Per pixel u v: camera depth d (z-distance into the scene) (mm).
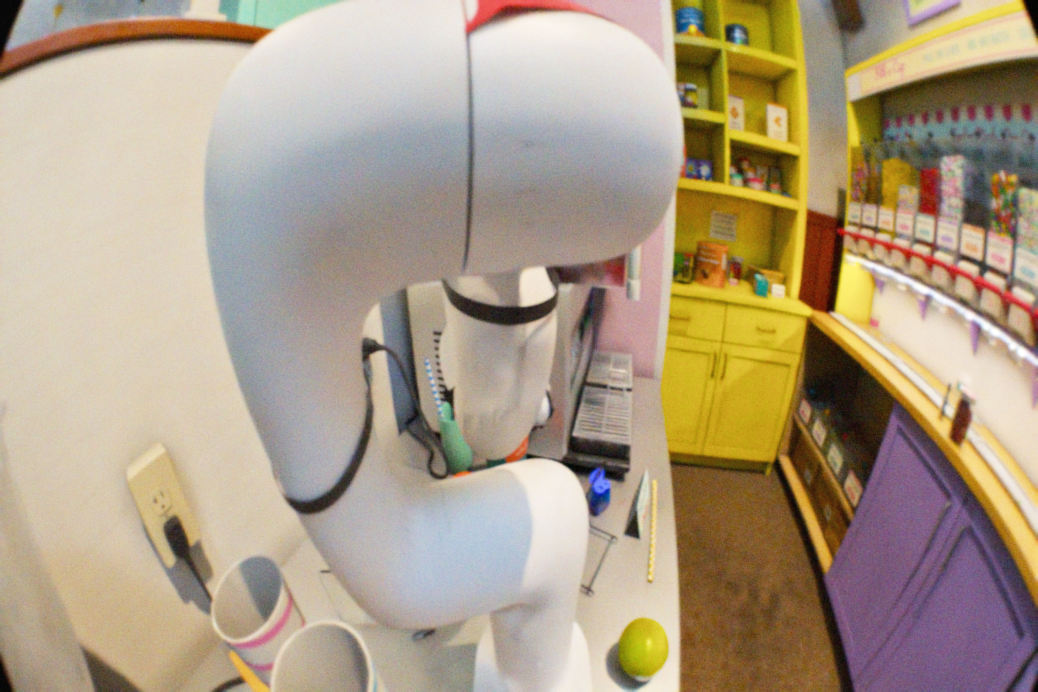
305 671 85
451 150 68
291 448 87
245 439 394
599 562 471
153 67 146
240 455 383
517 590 184
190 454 292
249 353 69
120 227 162
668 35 673
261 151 52
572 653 288
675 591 407
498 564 178
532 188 80
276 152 53
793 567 1101
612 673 324
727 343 1537
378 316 714
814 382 1436
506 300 198
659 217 104
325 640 93
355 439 118
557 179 81
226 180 51
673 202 821
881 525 611
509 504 193
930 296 646
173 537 218
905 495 511
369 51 55
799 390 1487
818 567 1033
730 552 1286
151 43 128
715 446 1719
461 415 258
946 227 394
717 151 1539
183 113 218
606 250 109
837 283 1559
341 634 94
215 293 62
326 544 111
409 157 66
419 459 695
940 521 307
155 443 235
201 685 201
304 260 67
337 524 110
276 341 72
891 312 971
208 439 325
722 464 1791
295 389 82
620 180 86
